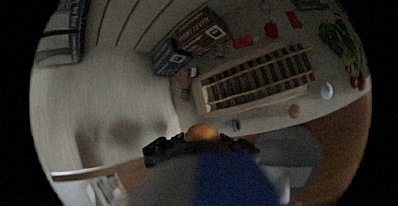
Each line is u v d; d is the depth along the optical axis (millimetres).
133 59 330
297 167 336
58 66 96
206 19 207
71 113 137
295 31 159
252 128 257
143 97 337
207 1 219
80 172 521
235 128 252
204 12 208
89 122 180
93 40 183
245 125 268
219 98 298
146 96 347
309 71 140
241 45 251
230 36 258
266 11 176
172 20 261
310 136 353
